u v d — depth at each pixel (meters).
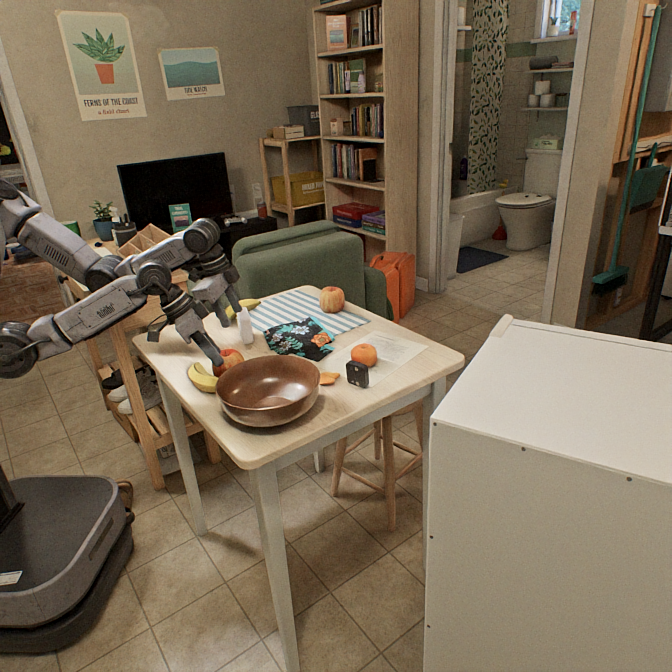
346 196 3.886
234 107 3.677
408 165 3.262
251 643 1.373
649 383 0.904
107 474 2.028
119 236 1.963
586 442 0.769
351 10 3.348
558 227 2.649
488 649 1.008
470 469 0.849
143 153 3.415
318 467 1.949
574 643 0.885
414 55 3.015
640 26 2.225
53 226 1.285
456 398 0.895
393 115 3.065
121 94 3.225
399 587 1.502
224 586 1.537
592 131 2.379
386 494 1.650
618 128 2.384
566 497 0.775
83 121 3.151
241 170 3.862
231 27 3.489
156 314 1.712
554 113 4.276
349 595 1.487
